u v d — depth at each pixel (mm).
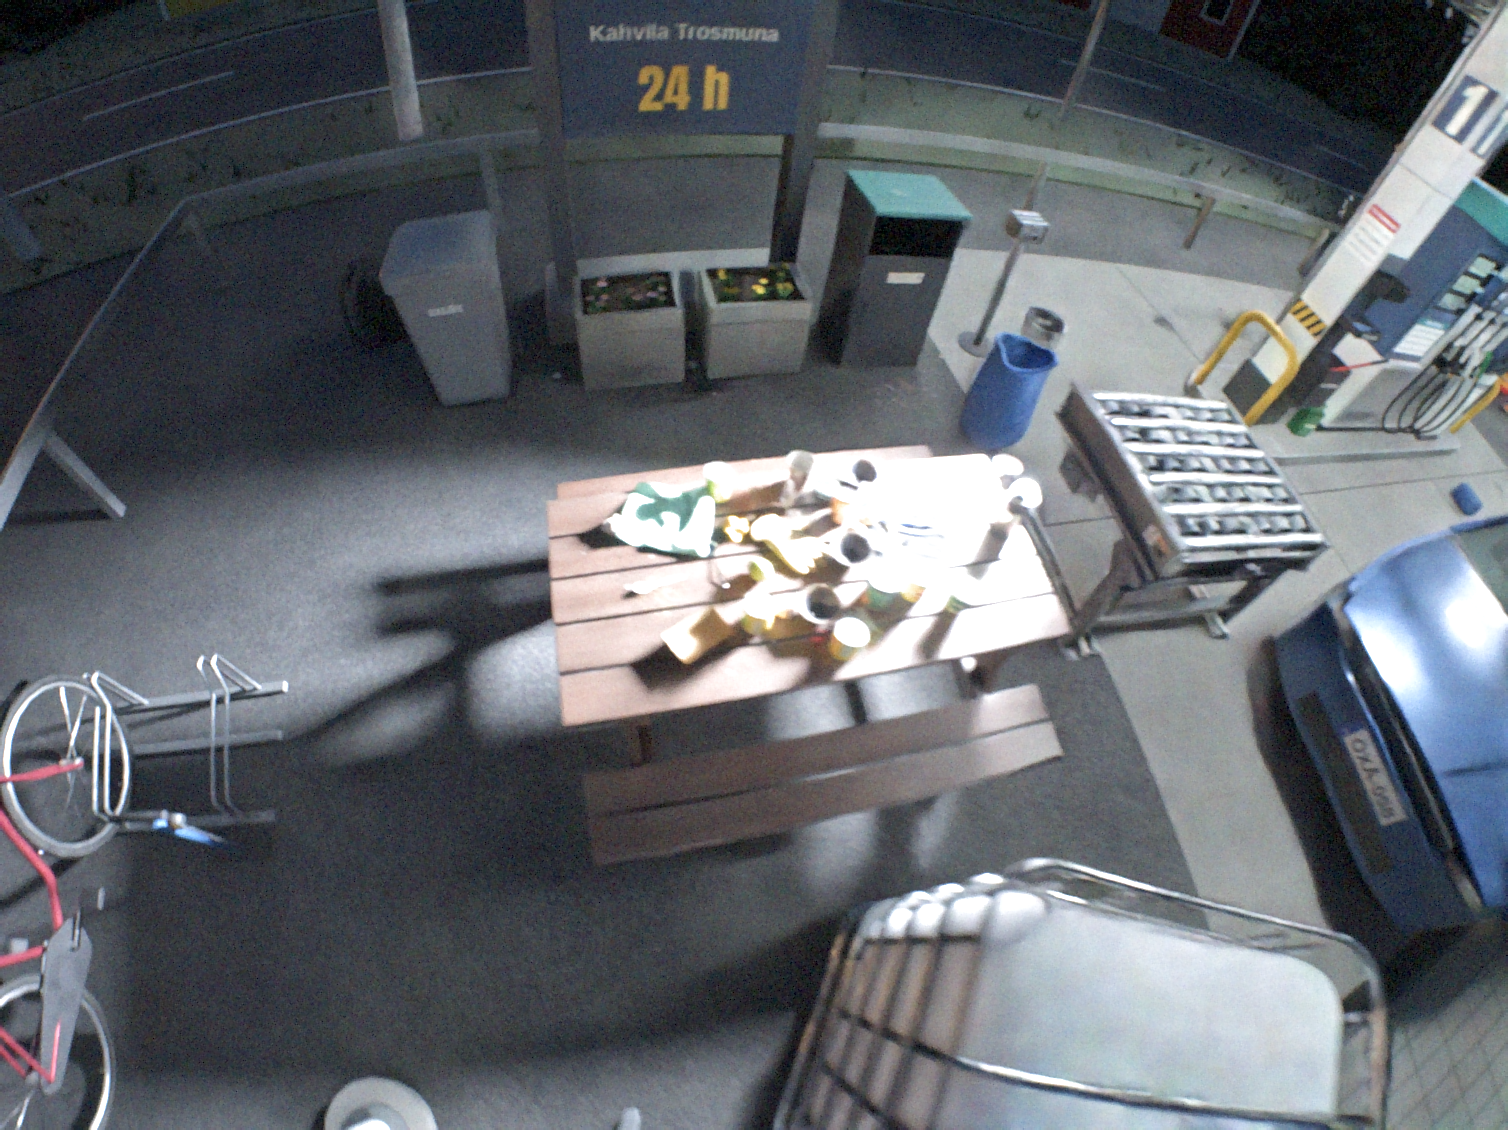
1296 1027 874
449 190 4299
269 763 2043
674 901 1988
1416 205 2065
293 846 1906
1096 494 2441
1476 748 1609
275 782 2011
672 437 3033
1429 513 3564
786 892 2034
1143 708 2499
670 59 2277
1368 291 2542
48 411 2002
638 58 2245
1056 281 4285
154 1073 1400
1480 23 2603
